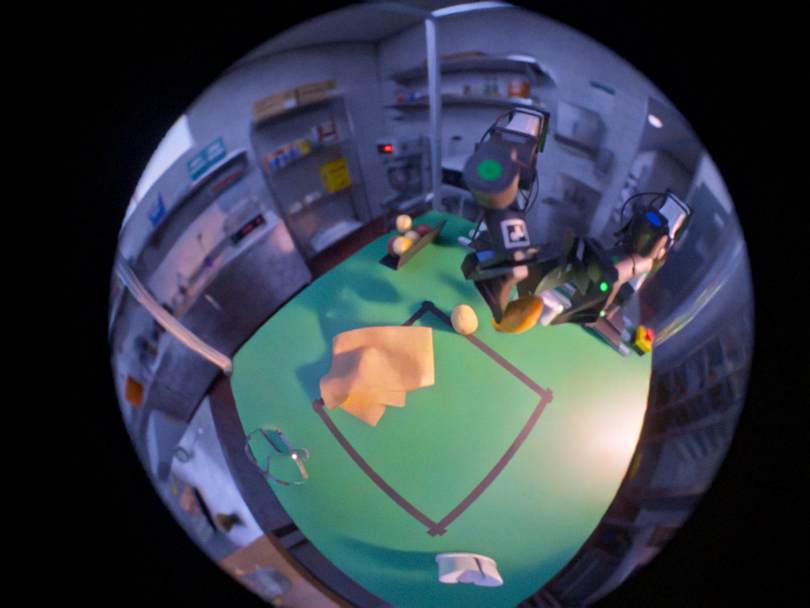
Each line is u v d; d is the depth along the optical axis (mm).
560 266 203
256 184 1014
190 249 709
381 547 194
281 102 469
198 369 846
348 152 1546
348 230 1905
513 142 174
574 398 356
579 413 334
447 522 235
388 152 1286
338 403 353
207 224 777
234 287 1004
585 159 739
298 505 226
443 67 585
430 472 298
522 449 311
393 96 1132
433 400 380
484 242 623
